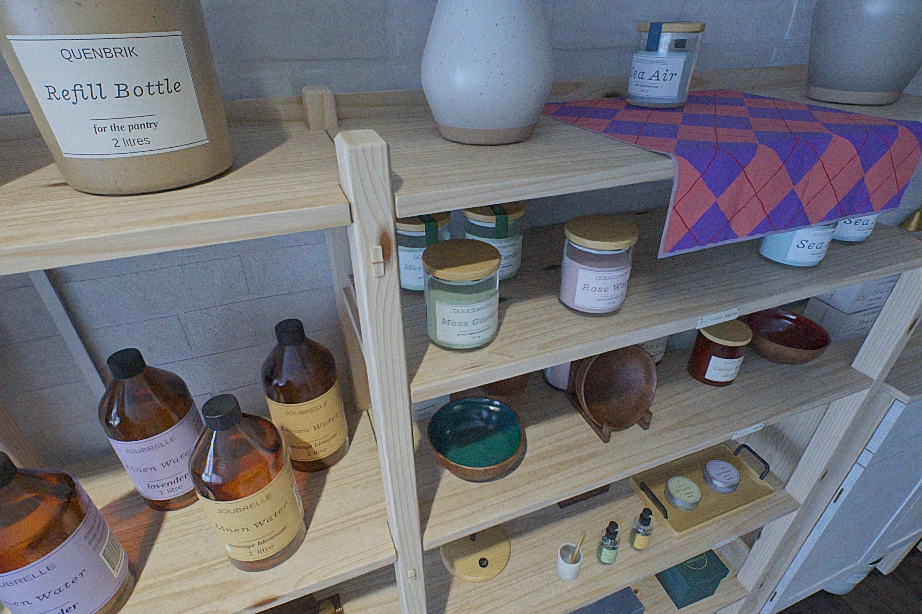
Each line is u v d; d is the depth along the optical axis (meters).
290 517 0.550
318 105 0.537
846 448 1.040
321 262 0.690
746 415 0.764
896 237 0.741
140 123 0.332
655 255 0.694
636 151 0.455
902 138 0.522
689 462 1.102
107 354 0.645
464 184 0.376
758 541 1.142
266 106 0.559
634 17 0.677
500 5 0.411
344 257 0.638
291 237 0.656
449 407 0.706
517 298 0.596
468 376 0.474
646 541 0.909
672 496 0.996
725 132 0.515
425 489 0.651
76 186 0.354
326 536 0.595
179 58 0.336
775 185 0.482
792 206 0.506
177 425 0.577
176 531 0.602
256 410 0.774
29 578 0.437
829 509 1.105
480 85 0.428
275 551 0.547
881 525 1.319
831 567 1.350
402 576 0.607
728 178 0.456
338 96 0.581
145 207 0.338
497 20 0.413
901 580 1.761
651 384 0.744
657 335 0.550
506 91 0.432
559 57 0.669
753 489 1.040
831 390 0.811
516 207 0.595
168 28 0.324
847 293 1.004
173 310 0.649
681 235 0.469
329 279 0.707
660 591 1.204
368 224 0.357
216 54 0.526
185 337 0.673
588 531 0.966
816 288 0.621
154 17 0.315
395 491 0.519
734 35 0.750
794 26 0.781
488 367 0.483
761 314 0.918
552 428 0.743
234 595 0.536
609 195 0.819
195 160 0.367
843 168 0.504
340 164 0.353
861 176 0.521
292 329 0.590
